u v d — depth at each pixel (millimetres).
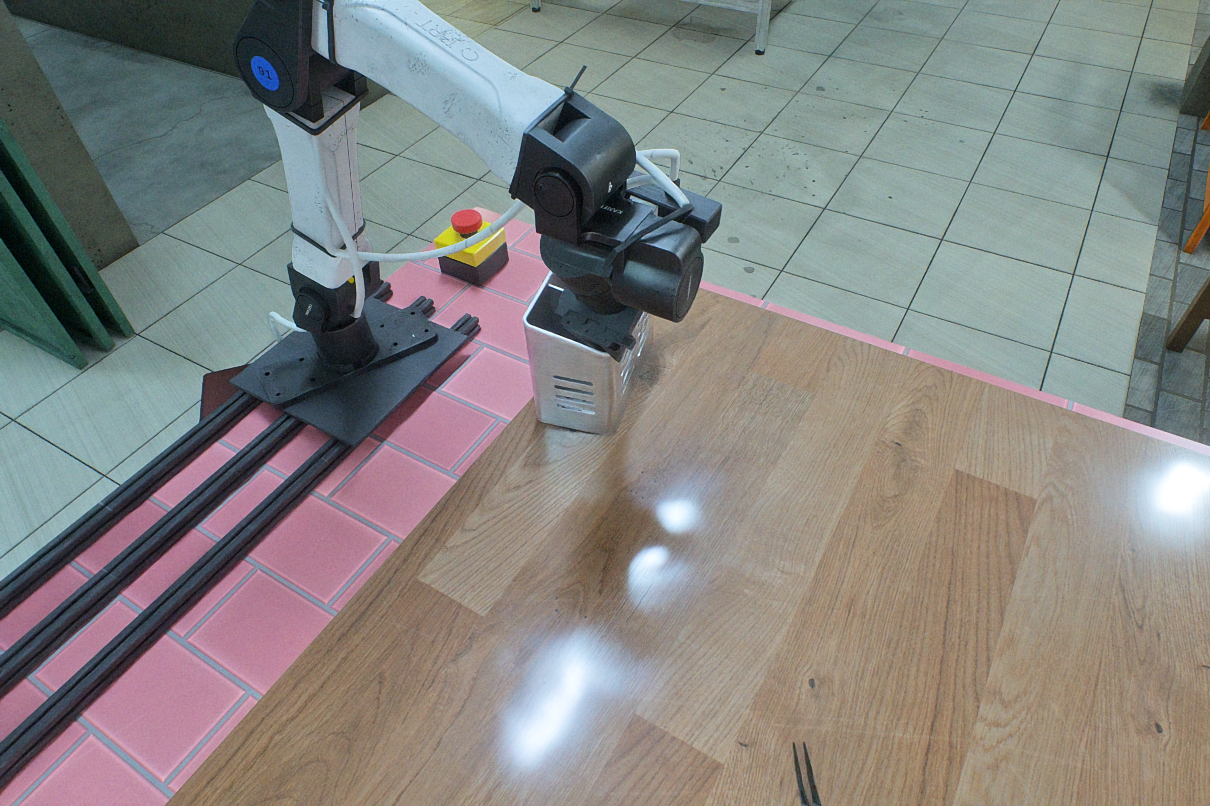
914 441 837
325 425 848
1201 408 2040
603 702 654
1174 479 791
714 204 682
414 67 552
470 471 829
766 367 922
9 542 1874
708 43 3720
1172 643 672
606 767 618
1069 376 2131
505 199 2840
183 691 674
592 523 778
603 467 827
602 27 3896
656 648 685
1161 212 2645
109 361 2308
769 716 641
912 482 800
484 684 668
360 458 848
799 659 674
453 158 3056
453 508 797
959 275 2449
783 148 3022
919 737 626
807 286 2437
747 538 760
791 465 820
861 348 939
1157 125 3044
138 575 756
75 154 2434
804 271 2490
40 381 2259
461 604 722
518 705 655
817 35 3741
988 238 2577
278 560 762
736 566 739
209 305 2474
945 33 3709
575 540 765
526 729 641
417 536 775
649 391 902
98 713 664
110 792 619
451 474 829
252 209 2853
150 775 627
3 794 621
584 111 561
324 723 650
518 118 535
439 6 4165
